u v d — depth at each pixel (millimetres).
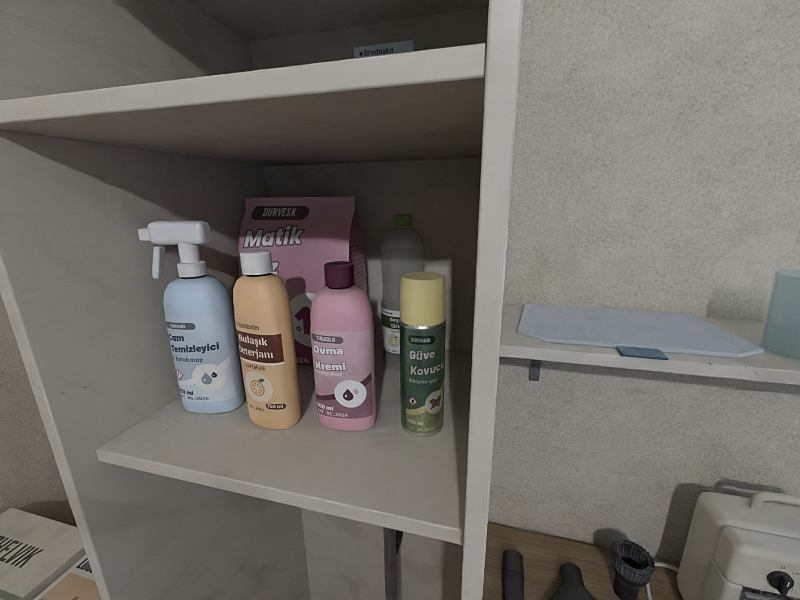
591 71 561
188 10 539
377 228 703
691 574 619
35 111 305
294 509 935
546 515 795
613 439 709
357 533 939
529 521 811
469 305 696
